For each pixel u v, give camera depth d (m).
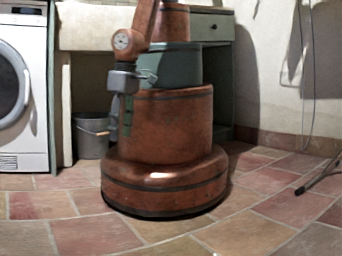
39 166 1.183
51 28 1.304
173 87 0.945
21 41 1.281
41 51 1.305
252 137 1.511
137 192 0.795
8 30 1.268
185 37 1.047
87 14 1.451
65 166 1.298
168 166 0.838
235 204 0.796
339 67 1.038
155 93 0.911
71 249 0.585
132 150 0.916
